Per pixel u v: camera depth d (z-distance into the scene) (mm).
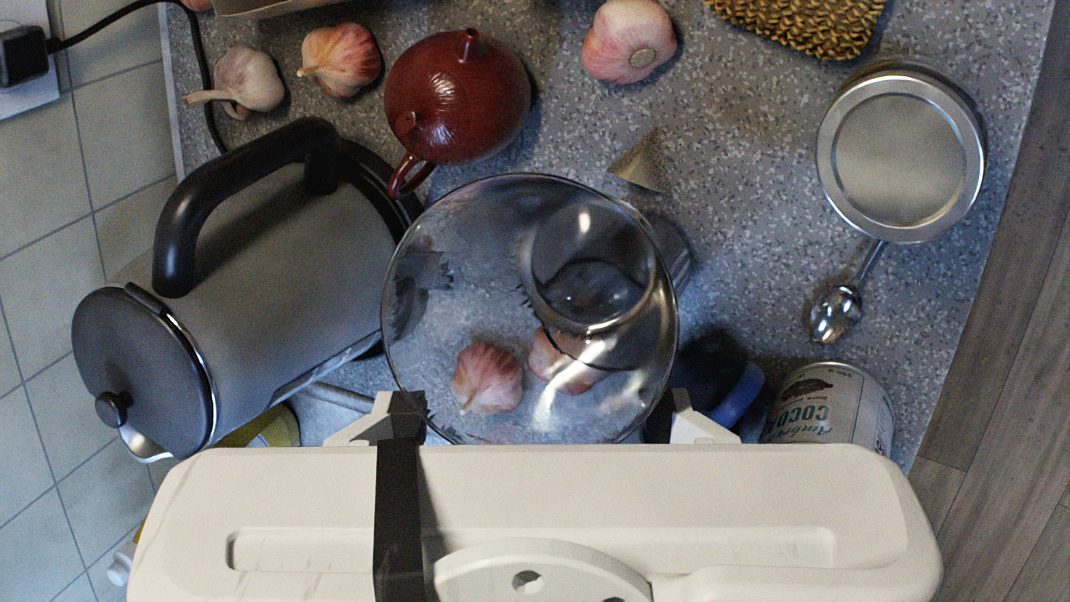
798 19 380
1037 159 1048
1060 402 1228
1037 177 1063
